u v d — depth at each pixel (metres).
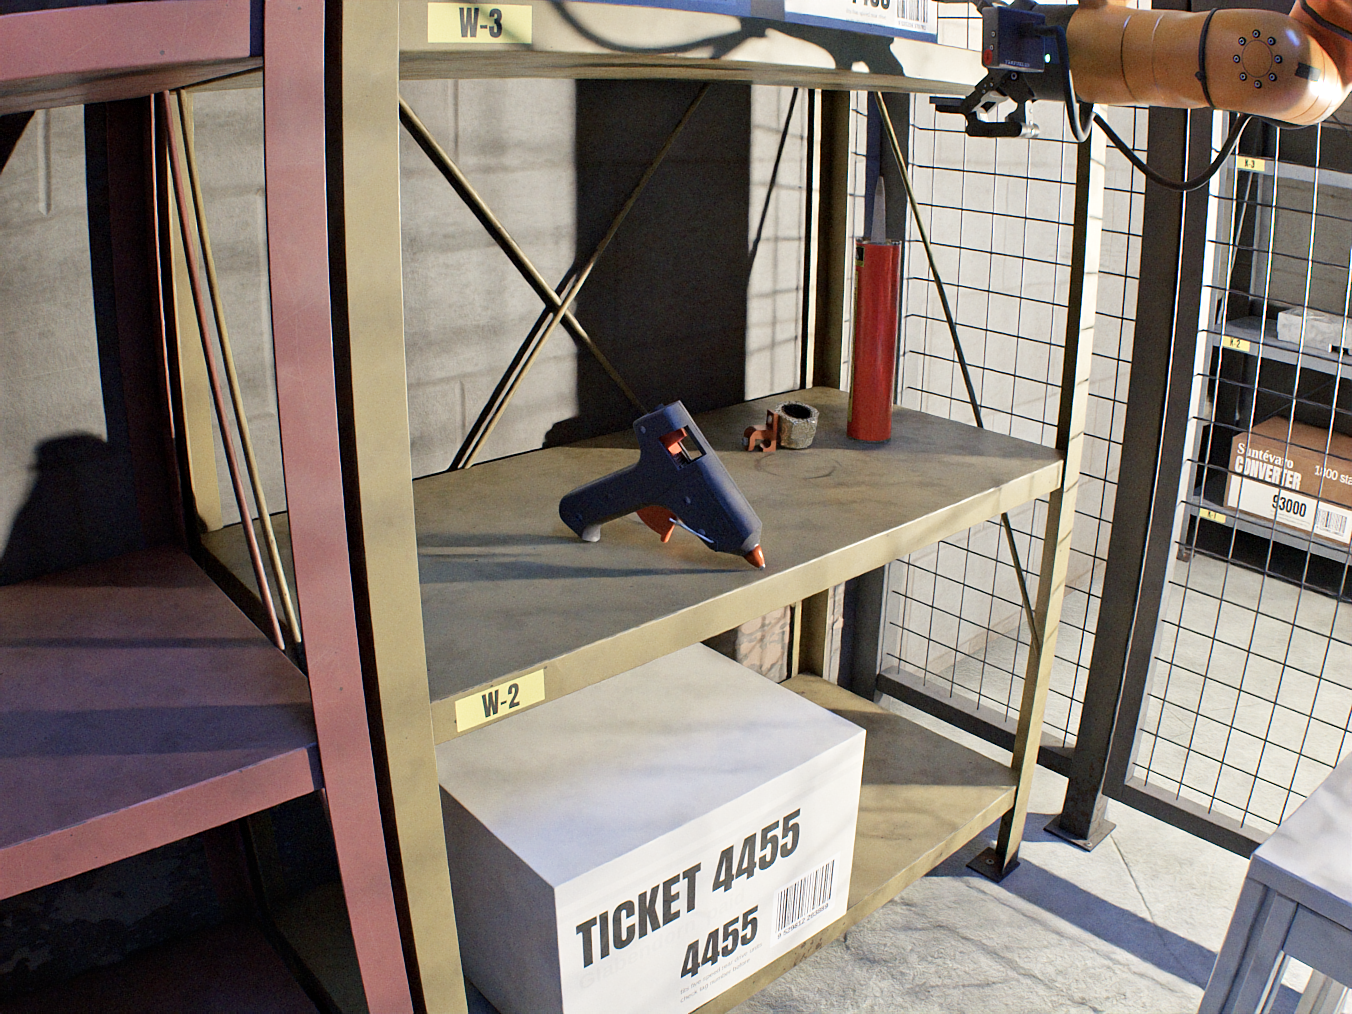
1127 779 1.342
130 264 0.832
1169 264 1.171
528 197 1.102
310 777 0.628
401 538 0.631
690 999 0.953
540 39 0.613
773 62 0.743
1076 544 2.167
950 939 1.245
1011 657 1.943
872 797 1.298
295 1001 0.937
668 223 1.237
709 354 1.331
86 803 0.544
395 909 0.719
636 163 1.184
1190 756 1.604
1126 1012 1.099
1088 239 1.102
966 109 0.846
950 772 1.345
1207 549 2.433
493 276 1.098
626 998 0.891
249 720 0.645
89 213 0.801
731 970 0.983
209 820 0.585
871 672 1.665
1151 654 1.278
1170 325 1.189
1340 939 0.513
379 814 0.665
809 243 1.404
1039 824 1.462
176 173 0.743
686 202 1.247
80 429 0.842
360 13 0.529
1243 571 2.306
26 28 0.414
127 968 0.943
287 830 1.078
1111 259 2.001
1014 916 1.279
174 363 0.867
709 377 1.340
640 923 0.877
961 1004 1.138
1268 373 2.481
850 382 1.217
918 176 1.443
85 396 0.839
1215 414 2.605
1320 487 1.081
